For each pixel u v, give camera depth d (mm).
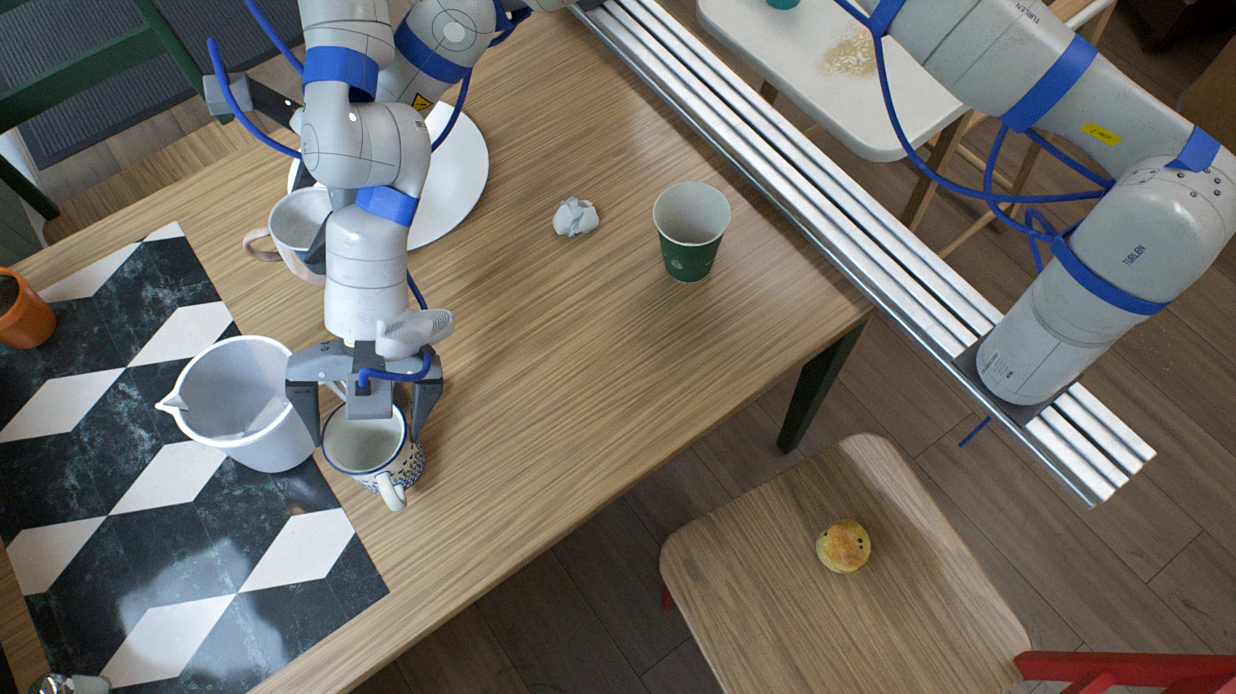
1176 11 2004
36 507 890
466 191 1055
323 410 935
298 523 875
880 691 1060
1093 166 1996
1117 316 682
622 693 1483
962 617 1099
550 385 943
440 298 999
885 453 1205
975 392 911
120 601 843
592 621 1541
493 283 1007
